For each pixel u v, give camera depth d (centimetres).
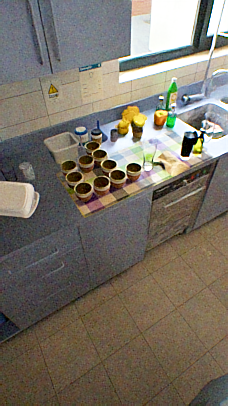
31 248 105.4
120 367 146.7
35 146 150.9
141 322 163.7
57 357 150.9
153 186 125.6
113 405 134.8
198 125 198.4
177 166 134.3
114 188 124.5
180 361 148.2
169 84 178.7
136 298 174.7
